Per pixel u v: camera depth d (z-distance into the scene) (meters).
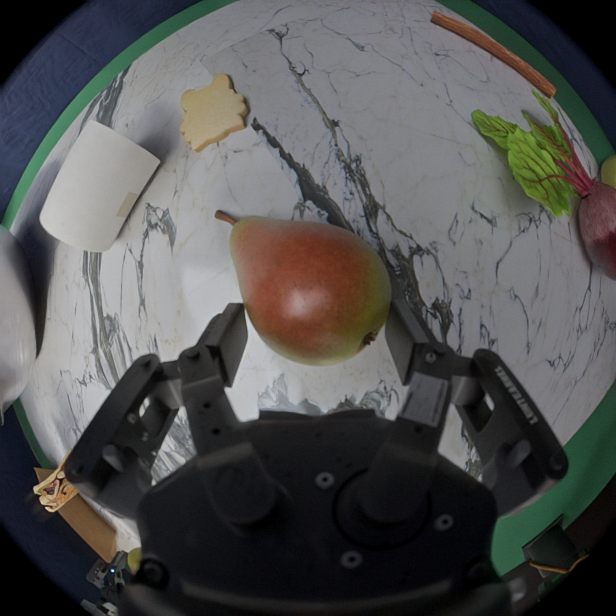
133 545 0.213
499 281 0.143
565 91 0.106
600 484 0.111
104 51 0.158
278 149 0.158
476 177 0.142
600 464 0.117
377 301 0.098
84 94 0.197
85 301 0.187
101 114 0.184
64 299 0.193
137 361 0.080
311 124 0.155
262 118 0.159
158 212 0.172
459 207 0.145
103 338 0.184
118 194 0.132
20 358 0.146
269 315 0.099
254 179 0.161
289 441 0.056
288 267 0.095
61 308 0.195
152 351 0.176
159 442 0.073
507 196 0.139
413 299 0.152
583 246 0.127
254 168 0.161
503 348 0.144
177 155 0.169
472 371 0.077
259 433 0.058
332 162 0.154
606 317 0.123
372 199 0.152
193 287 0.169
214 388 0.064
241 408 0.169
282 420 0.063
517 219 0.138
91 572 0.089
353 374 0.158
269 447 0.055
